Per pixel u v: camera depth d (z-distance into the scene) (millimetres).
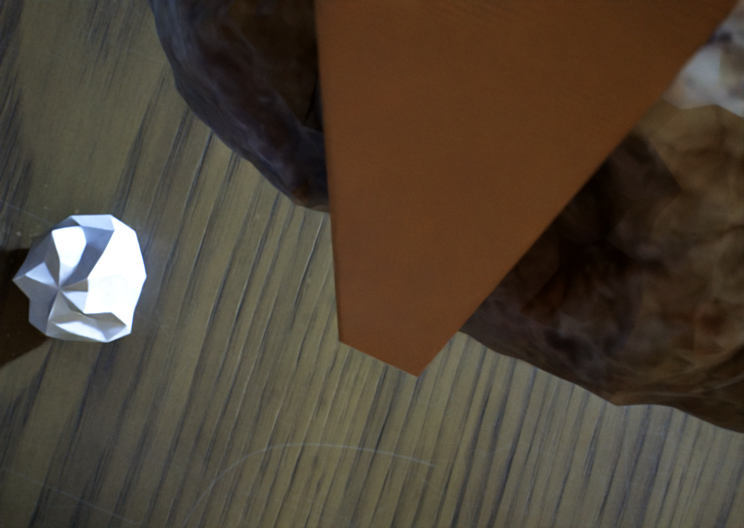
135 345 242
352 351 250
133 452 243
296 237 247
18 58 235
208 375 245
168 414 244
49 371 239
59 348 239
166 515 244
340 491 251
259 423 247
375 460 252
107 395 241
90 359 240
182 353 244
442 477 255
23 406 238
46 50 236
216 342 245
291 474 249
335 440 250
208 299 244
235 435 246
